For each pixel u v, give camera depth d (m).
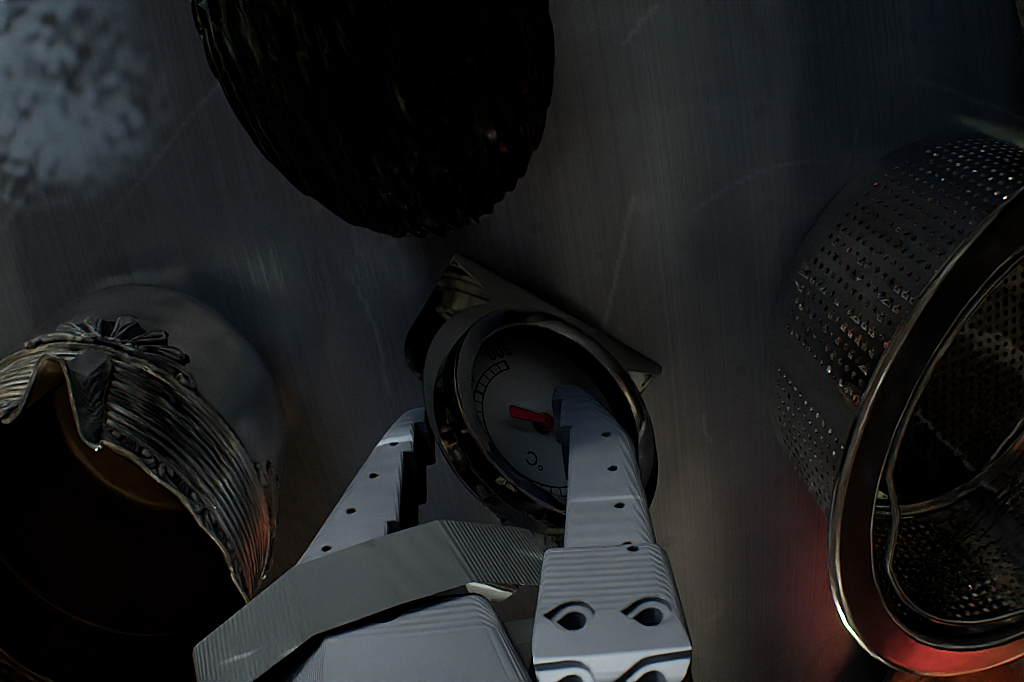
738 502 0.236
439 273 0.203
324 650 0.103
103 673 0.164
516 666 0.098
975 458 0.239
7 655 0.151
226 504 0.146
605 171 0.196
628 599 0.104
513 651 0.100
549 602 0.106
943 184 0.170
